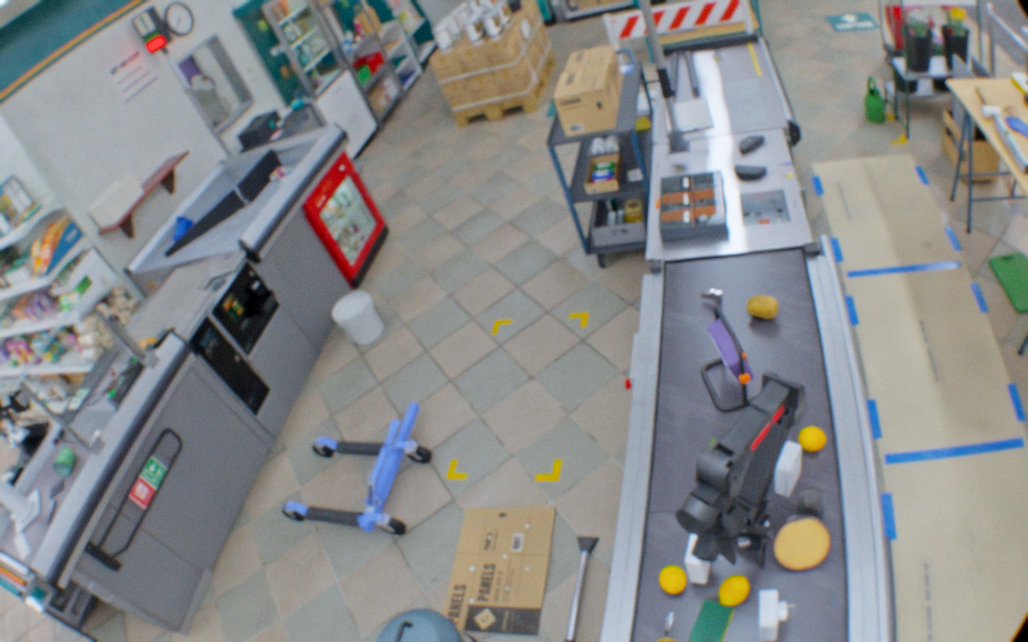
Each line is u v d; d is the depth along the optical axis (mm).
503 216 4350
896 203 3088
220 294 3173
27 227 3140
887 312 2612
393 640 1860
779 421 1186
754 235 2065
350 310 3755
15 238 3151
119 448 2418
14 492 2195
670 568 1293
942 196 2990
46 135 3275
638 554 1386
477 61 5242
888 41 4468
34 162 3173
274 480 3217
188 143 4474
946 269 2636
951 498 1889
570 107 2868
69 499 2163
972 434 2018
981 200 2609
